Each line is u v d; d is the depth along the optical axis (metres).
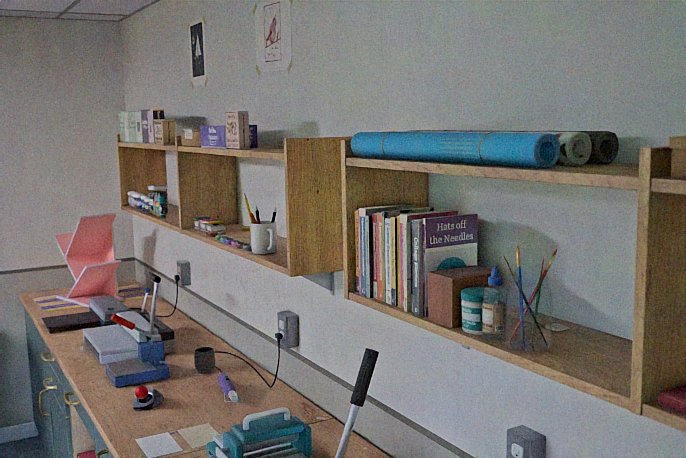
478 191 1.707
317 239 2.097
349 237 1.776
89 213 4.482
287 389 2.676
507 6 1.571
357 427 2.315
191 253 3.631
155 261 4.229
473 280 1.473
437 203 1.848
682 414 1.022
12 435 4.405
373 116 2.071
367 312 2.198
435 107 1.820
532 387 1.609
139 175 3.805
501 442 1.717
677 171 0.996
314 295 2.495
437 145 1.446
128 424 2.394
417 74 1.873
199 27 3.236
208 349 2.905
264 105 2.712
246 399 2.588
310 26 2.347
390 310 1.634
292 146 2.026
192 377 2.824
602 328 1.425
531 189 1.558
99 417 2.456
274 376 2.860
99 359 3.006
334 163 2.095
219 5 3.011
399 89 1.948
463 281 1.462
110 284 4.149
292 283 2.639
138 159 3.793
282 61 2.543
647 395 1.070
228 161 2.985
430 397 1.952
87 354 3.135
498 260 1.669
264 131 2.733
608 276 1.401
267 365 2.911
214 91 3.150
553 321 1.497
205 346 3.212
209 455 2.101
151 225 4.235
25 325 4.381
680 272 1.073
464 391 1.822
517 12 1.547
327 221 2.106
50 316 3.774
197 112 3.365
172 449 2.201
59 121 4.339
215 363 2.982
